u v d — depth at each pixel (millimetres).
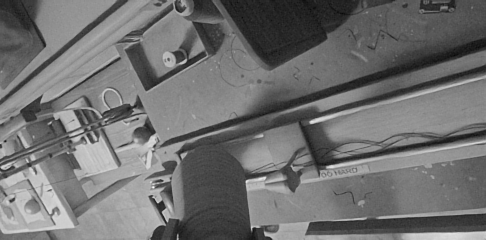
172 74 634
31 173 1346
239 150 599
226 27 541
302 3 438
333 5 447
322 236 600
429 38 405
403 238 521
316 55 485
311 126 509
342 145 496
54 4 229
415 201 494
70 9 223
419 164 449
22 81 290
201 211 182
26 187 1418
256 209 664
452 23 387
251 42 232
